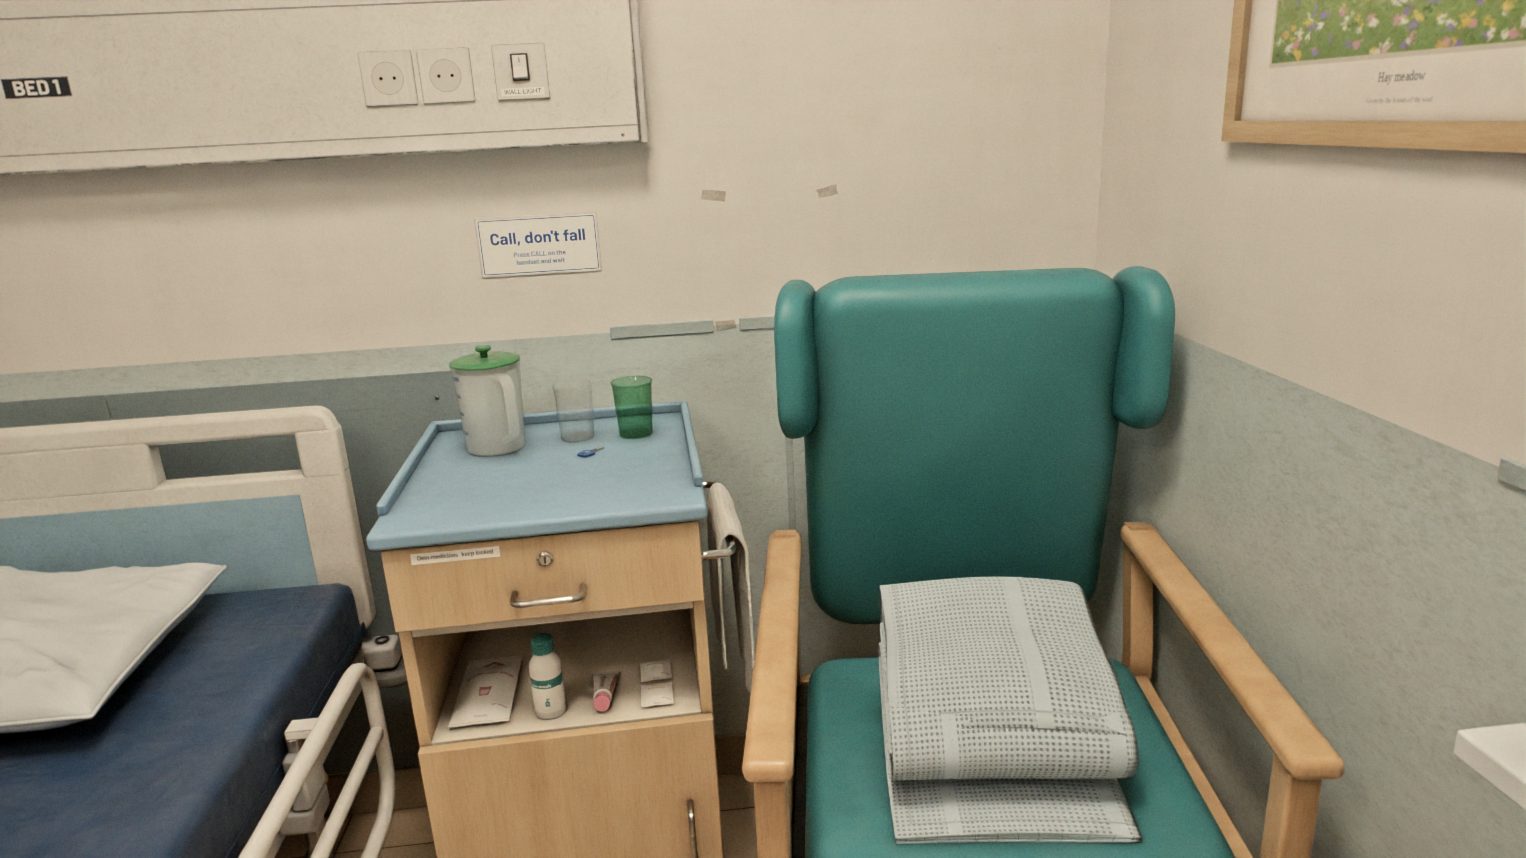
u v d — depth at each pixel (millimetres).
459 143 1626
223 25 1538
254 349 1765
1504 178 953
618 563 1382
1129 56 1683
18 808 1147
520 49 1588
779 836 1185
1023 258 1862
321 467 1686
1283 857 1155
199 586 1546
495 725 1485
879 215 1809
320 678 1520
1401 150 1083
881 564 1780
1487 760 690
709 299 1823
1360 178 1150
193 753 1234
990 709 1278
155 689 1384
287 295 1743
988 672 1318
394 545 1319
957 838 1248
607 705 1494
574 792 1485
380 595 1929
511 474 1517
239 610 1604
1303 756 1094
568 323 1809
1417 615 1113
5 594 1423
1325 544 1264
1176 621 1672
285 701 1386
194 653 1476
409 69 1580
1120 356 1564
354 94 1587
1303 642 1326
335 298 1753
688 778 1504
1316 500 1275
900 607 1467
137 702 1353
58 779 1196
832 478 1700
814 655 2075
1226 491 1486
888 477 1683
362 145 1611
